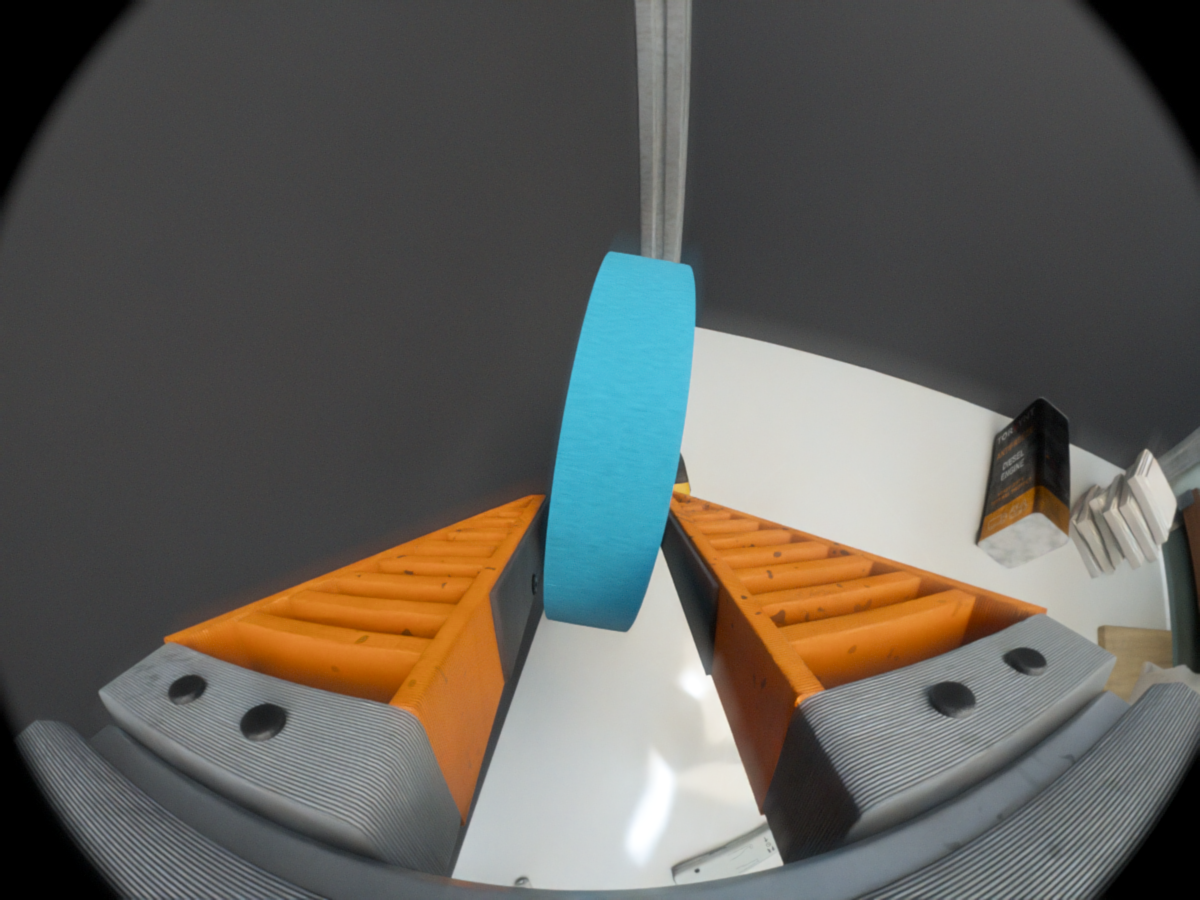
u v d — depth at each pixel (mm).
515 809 269
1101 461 371
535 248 186
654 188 336
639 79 242
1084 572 299
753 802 260
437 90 87
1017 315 305
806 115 251
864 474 407
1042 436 296
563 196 197
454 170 112
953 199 250
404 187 95
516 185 151
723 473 421
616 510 80
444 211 116
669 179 322
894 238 317
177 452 53
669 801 268
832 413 450
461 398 161
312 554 96
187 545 56
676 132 278
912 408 446
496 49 100
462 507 181
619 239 321
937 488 389
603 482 79
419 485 145
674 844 246
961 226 267
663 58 226
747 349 506
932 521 371
